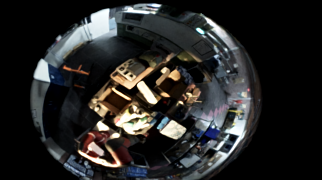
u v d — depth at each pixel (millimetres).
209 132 1234
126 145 283
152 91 968
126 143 293
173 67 1044
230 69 1613
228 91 2754
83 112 1377
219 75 2284
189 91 1123
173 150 1708
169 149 1773
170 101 999
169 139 1917
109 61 1528
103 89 823
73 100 1296
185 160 1053
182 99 1083
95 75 1456
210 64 1117
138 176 586
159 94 991
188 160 993
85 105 1398
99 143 600
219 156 1656
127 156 219
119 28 1011
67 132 1133
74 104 1304
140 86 712
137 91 923
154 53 592
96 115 1468
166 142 1895
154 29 813
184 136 1845
